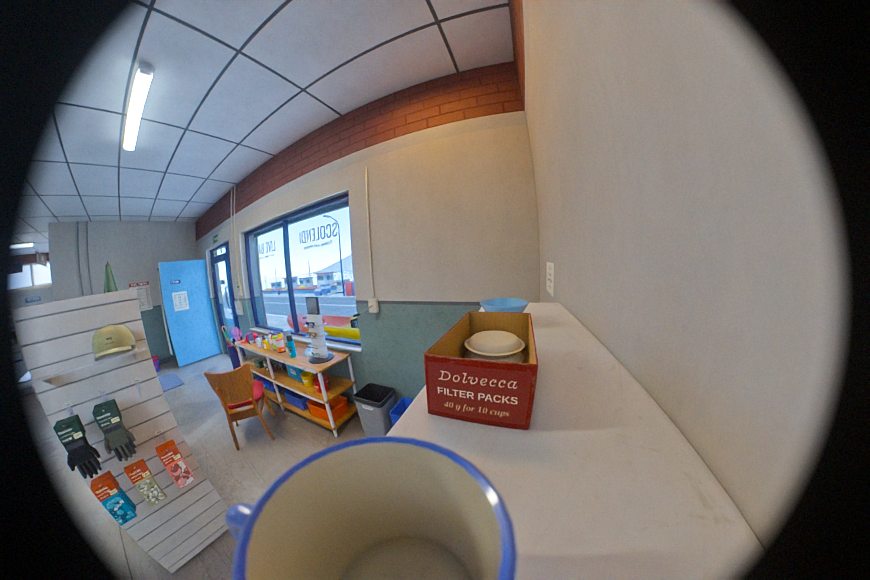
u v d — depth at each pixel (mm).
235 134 1523
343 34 837
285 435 1768
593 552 65
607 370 264
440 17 784
